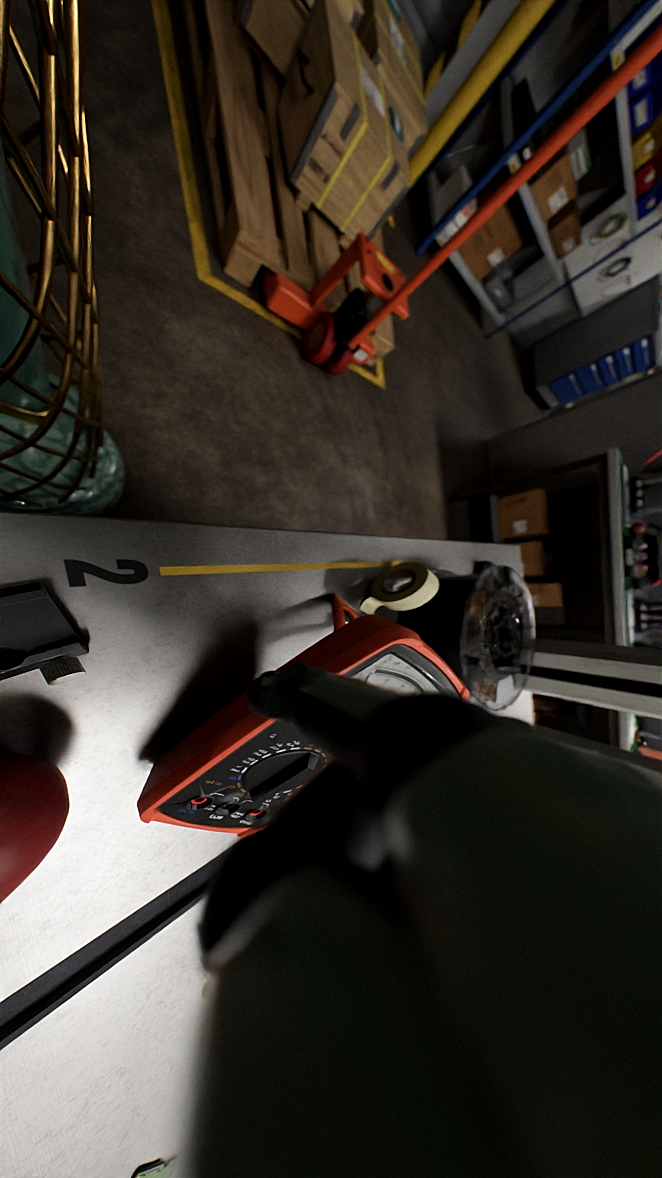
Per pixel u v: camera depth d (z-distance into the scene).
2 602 0.101
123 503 0.789
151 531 0.149
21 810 0.085
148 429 0.830
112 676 0.138
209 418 0.943
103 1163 0.132
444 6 1.157
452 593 0.271
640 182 1.549
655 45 0.497
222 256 0.970
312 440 1.220
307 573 0.214
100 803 0.134
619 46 1.114
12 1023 0.119
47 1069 0.121
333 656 0.121
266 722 0.115
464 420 2.167
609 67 1.358
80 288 0.285
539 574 1.836
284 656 0.200
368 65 0.848
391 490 1.569
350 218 1.056
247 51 0.895
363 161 0.914
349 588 0.242
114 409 0.779
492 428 2.525
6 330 0.366
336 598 0.222
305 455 1.194
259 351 1.065
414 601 0.223
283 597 0.200
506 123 1.360
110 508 0.730
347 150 0.887
